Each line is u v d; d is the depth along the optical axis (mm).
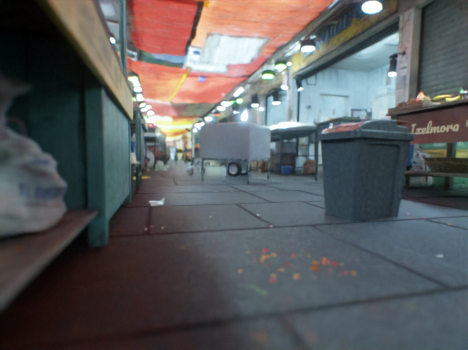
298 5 4218
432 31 3720
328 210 1486
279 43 5809
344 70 7640
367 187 1363
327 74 7519
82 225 718
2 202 515
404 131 1408
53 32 843
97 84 879
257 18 4563
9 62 829
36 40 843
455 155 2737
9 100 545
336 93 7632
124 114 1510
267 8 4318
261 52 5949
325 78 7512
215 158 3373
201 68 7020
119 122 1307
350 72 7692
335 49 5461
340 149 1365
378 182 1389
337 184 1407
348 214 1360
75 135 890
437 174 2166
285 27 5088
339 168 1383
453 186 2978
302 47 4921
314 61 6152
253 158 3249
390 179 1422
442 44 3593
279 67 6042
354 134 1269
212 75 7914
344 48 5258
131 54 6621
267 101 9529
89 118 881
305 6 4312
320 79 7476
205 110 14262
